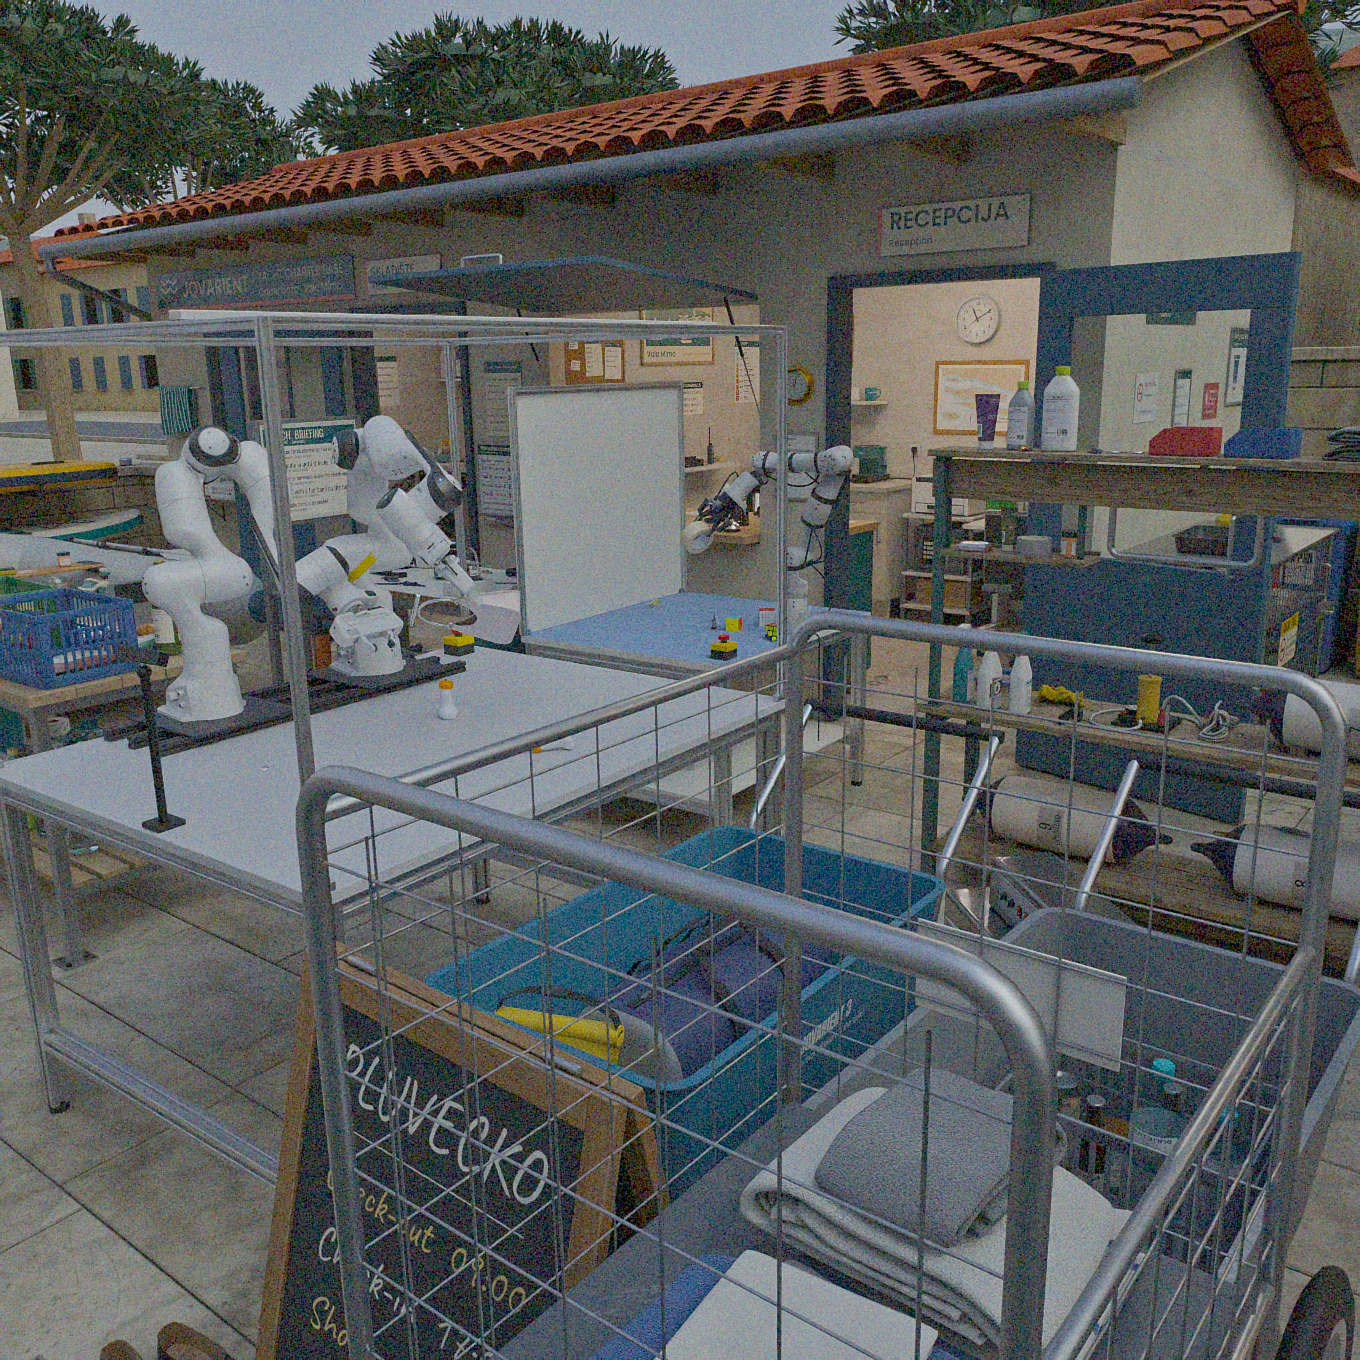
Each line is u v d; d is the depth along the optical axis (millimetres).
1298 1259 2425
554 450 4716
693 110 6145
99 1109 2995
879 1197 1170
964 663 3959
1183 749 3510
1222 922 3771
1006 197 5007
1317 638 5888
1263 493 3279
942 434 8325
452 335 11065
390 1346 1644
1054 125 4844
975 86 4512
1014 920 2995
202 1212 2622
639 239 6209
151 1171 2760
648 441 5184
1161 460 3376
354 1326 1037
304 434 5655
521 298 6111
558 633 4717
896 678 6866
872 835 4618
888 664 7183
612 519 5057
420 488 2868
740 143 5004
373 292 7520
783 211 5668
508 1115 1519
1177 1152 844
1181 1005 2243
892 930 620
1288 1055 1177
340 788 883
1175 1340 1187
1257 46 5720
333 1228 1732
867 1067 652
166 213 7859
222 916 4041
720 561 6310
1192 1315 1217
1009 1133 1218
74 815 2576
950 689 4185
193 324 1956
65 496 9567
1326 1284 1688
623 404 5017
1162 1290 1250
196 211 7610
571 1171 1448
